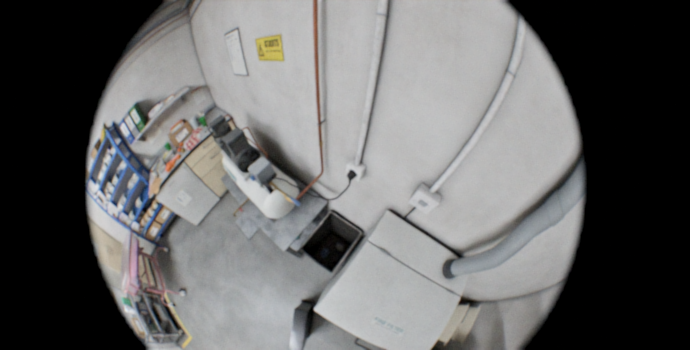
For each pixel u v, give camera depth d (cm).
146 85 45.4
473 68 16.8
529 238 16.5
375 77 32.2
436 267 53.8
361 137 49.8
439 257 56.1
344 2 20.0
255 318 106.7
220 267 131.9
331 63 38.1
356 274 54.1
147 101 58.1
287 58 44.5
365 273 54.3
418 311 43.8
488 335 31.1
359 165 62.7
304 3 23.3
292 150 96.7
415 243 60.4
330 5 22.0
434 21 14.5
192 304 95.2
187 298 97.4
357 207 94.9
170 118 100.4
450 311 40.9
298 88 54.0
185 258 127.4
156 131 88.7
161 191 90.3
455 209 45.7
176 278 107.5
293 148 93.8
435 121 32.5
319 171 93.3
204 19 36.8
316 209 111.6
